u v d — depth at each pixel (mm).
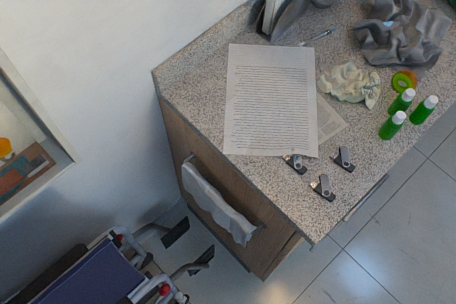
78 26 671
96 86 810
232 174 956
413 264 1723
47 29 630
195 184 1107
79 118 842
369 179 896
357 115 958
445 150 1934
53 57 678
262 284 1674
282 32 1040
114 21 722
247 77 989
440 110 969
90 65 756
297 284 1678
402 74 946
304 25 1056
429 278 1703
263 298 1653
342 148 910
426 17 1030
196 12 878
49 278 991
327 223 855
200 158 1079
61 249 1224
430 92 988
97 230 1320
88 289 892
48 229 1079
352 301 1659
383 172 903
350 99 963
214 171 1058
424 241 1763
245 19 1014
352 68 1004
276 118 948
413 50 957
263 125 940
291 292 1665
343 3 1088
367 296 1668
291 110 957
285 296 1659
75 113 822
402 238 1765
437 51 958
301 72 999
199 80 983
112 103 888
